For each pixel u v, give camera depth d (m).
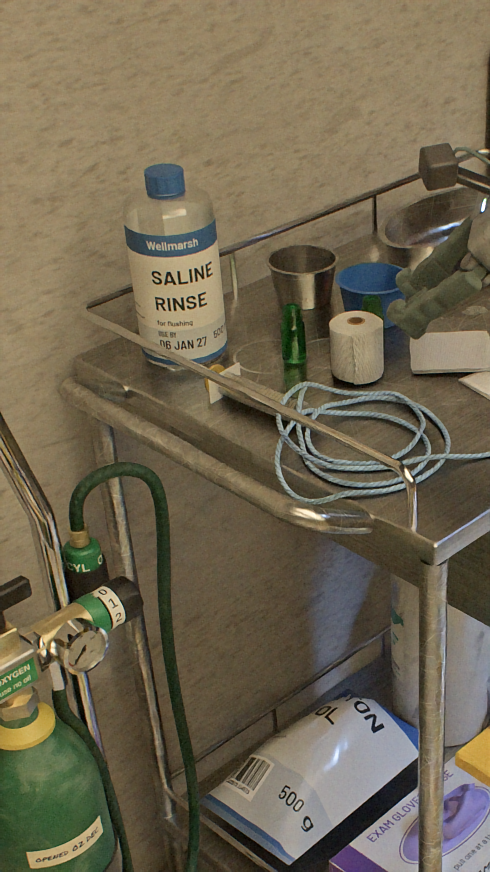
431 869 1.150
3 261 1.117
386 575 1.768
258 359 1.152
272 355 1.158
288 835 1.439
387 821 1.428
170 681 1.244
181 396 1.099
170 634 1.203
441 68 1.428
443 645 0.993
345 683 1.708
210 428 1.059
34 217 1.122
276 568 1.581
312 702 1.763
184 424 1.081
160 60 1.151
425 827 1.117
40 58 1.064
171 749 1.575
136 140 1.167
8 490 1.225
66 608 1.023
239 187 1.282
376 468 1.002
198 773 1.637
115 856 1.122
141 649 1.361
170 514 1.402
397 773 1.534
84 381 1.086
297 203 1.350
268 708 1.598
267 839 1.445
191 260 1.077
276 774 1.471
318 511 0.920
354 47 1.318
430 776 1.078
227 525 1.480
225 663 1.584
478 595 1.038
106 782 1.137
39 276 1.151
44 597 1.316
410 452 1.025
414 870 1.372
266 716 1.696
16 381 1.180
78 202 1.149
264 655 1.637
